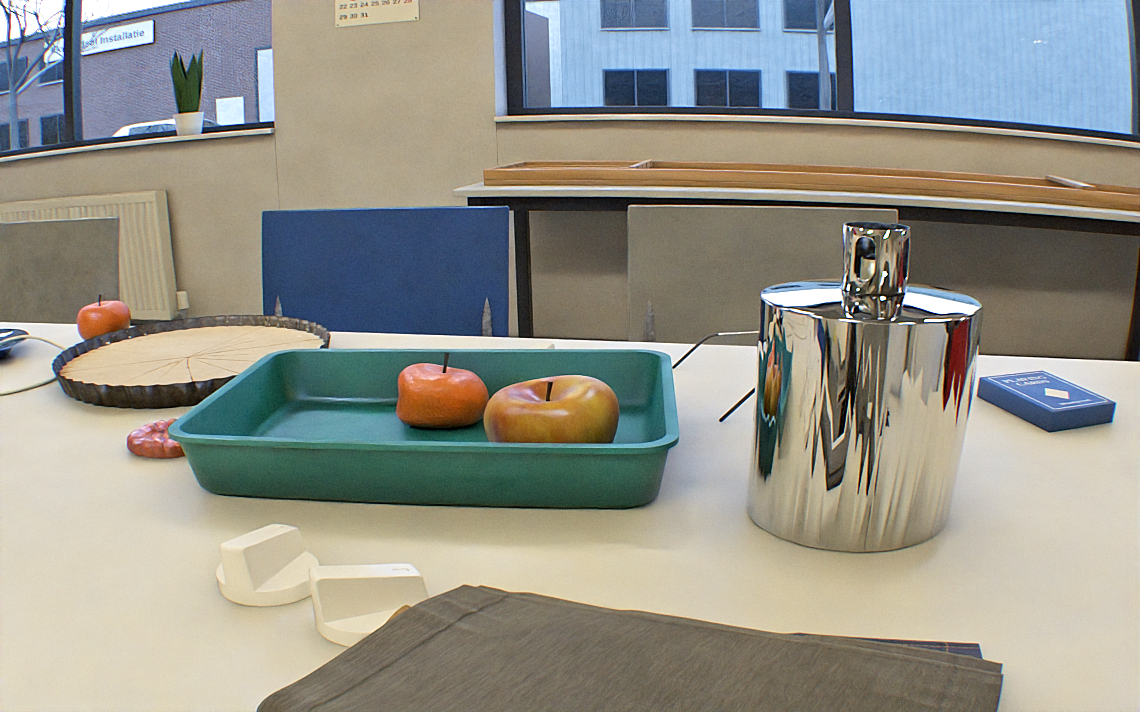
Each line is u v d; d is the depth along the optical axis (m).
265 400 0.635
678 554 0.446
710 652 0.332
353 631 0.361
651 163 2.811
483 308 1.428
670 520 0.484
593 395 0.518
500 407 0.512
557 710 0.298
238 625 0.377
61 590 0.396
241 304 3.441
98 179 3.387
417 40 2.939
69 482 0.531
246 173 3.243
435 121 3.032
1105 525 0.440
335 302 1.470
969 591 0.389
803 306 0.421
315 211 1.449
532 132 2.980
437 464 0.489
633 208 1.374
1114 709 0.280
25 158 3.401
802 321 0.414
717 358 0.791
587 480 0.487
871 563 0.425
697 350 0.818
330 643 0.366
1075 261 2.736
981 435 0.588
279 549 0.412
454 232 1.415
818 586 0.407
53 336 0.926
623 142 2.932
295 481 0.503
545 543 0.461
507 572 0.431
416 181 3.123
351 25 2.958
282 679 0.337
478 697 0.306
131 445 0.581
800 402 0.427
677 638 0.345
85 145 3.496
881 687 0.299
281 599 0.396
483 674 0.321
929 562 0.421
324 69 3.040
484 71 2.935
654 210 1.372
